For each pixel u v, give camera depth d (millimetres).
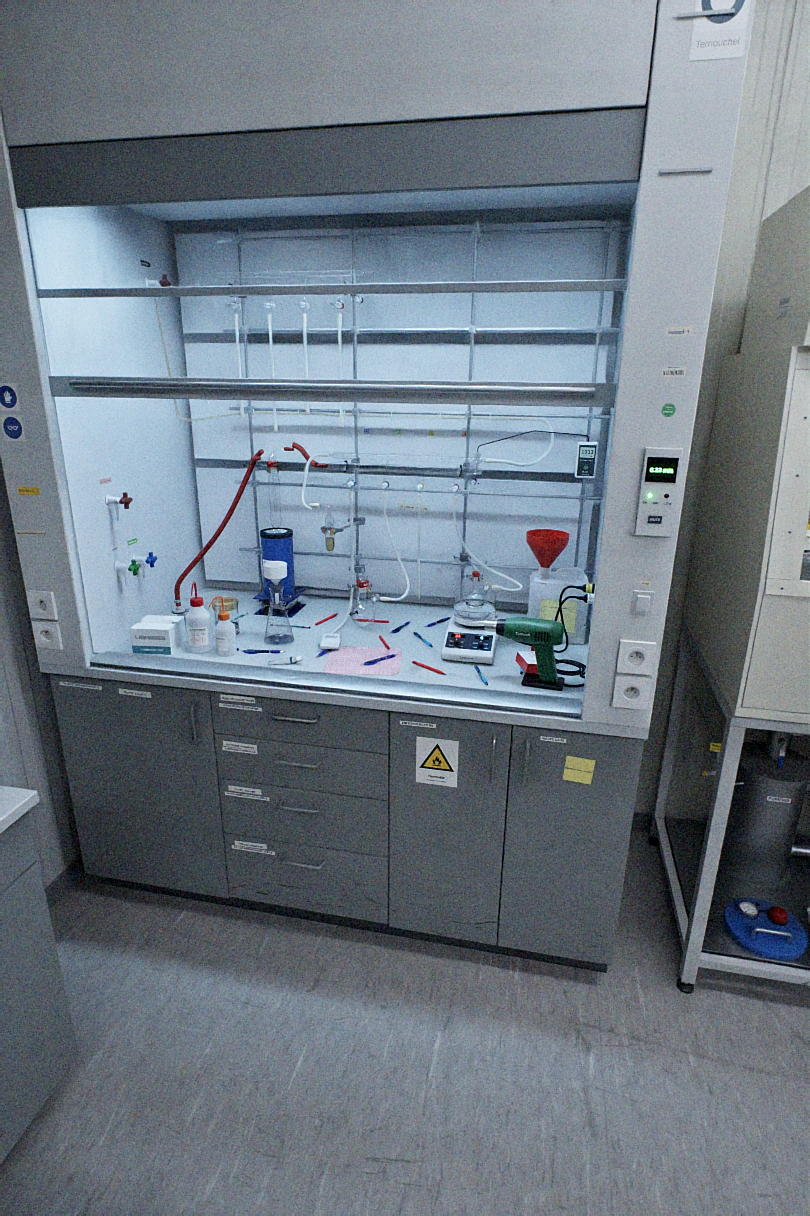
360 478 2463
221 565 2697
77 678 2070
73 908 2320
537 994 2016
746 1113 1696
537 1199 1513
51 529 1882
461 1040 1874
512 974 2083
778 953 1981
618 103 1307
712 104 1273
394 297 2240
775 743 2191
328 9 1358
